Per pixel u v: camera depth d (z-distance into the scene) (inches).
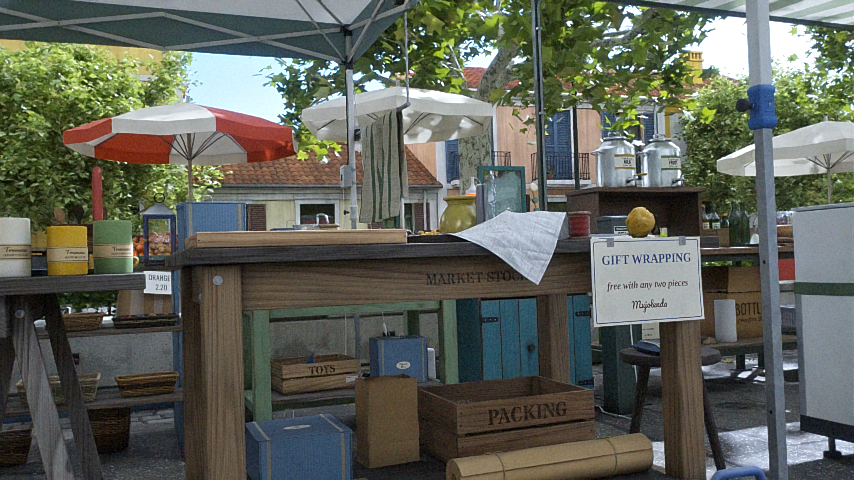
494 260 63.52
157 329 125.50
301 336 177.42
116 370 162.35
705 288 182.76
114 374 162.18
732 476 64.80
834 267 104.10
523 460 65.79
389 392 77.17
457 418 72.85
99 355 161.23
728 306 164.85
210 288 54.00
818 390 106.94
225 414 54.05
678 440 69.28
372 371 140.67
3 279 47.67
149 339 165.05
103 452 124.61
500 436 74.46
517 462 65.53
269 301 56.45
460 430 72.90
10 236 48.50
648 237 72.63
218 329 54.10
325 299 58.03
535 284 64.88
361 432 78.12
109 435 124.70
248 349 141.81
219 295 54.22
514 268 61.29
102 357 161.44
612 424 133.52
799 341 109.73
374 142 155.14
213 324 53.98
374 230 57.90
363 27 162.93
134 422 149.39
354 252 56.63
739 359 189.02
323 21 169.20
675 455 69.70
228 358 54.28
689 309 67.77
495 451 74.20
